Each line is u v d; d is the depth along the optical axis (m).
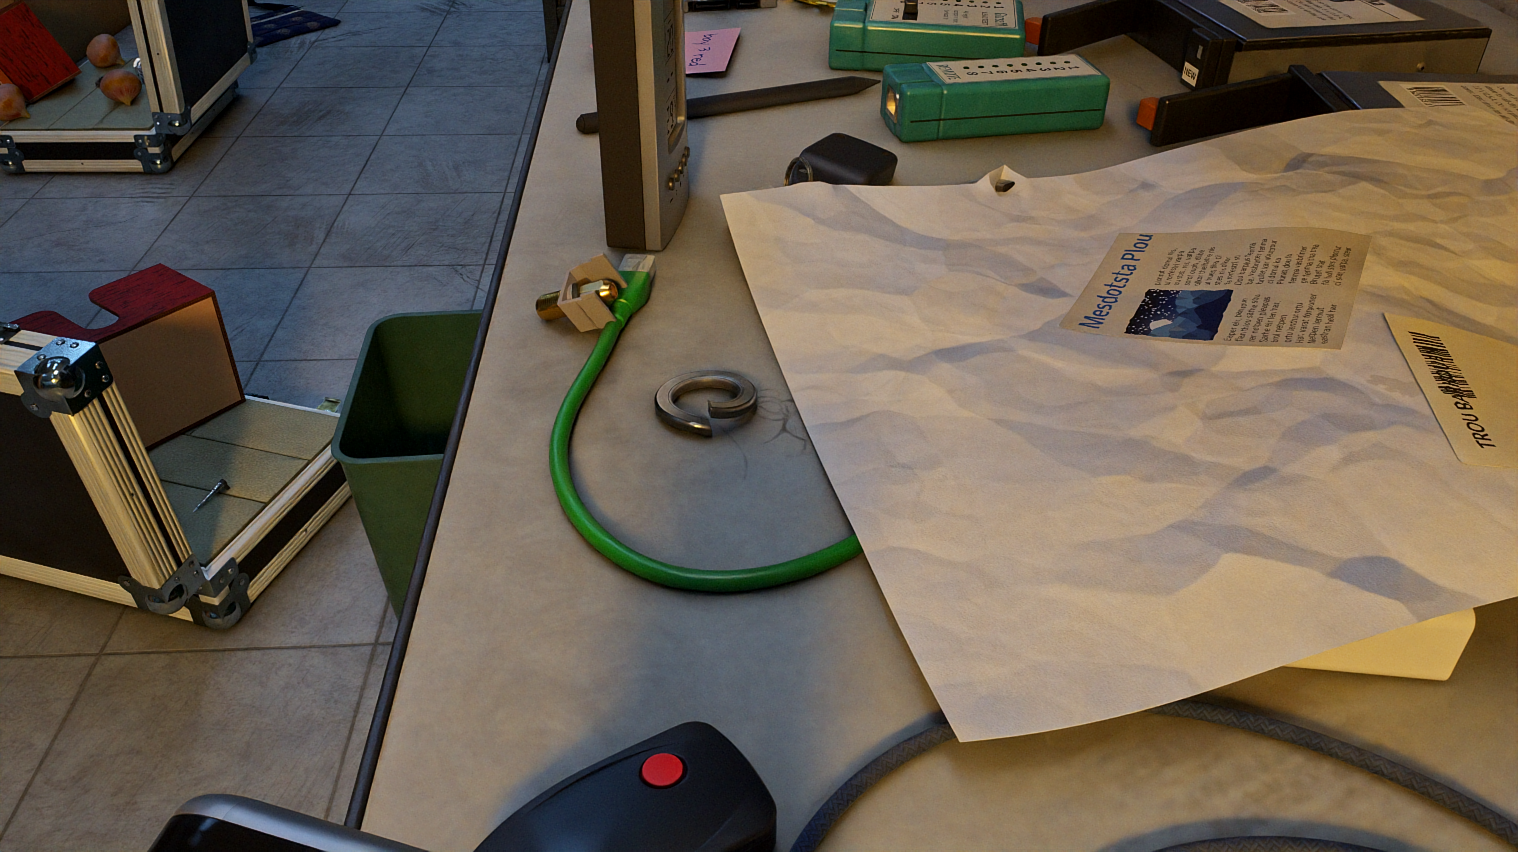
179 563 1.221
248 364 1.774
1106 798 0.254
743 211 0.462
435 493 0.337
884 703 0.275
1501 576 0.270
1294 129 0.502
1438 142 0.484
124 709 1.229
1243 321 0.381
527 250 0.460
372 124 2.566
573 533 0.323
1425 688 0.281
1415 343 0.351
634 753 0.246
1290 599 0.272
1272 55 0.608
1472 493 0.295
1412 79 0.556
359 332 1.854
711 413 0.354
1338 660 0.279
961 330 0.402
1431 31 0.623
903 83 0.547
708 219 0.485
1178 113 0.539
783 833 0.246
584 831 0.228
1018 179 0.493
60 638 1.310
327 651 1.300
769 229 0.454
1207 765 0.262
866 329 0.404
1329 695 0.279
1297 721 0.272
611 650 0.287
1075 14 0.647
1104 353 0.383
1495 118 0.513
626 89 0.421
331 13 3.223
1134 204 0.471
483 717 0.270
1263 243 0.415
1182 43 0.636
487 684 0.278
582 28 0.692
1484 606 0.304
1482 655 0.290
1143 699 0.259
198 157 2.407
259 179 2.322
